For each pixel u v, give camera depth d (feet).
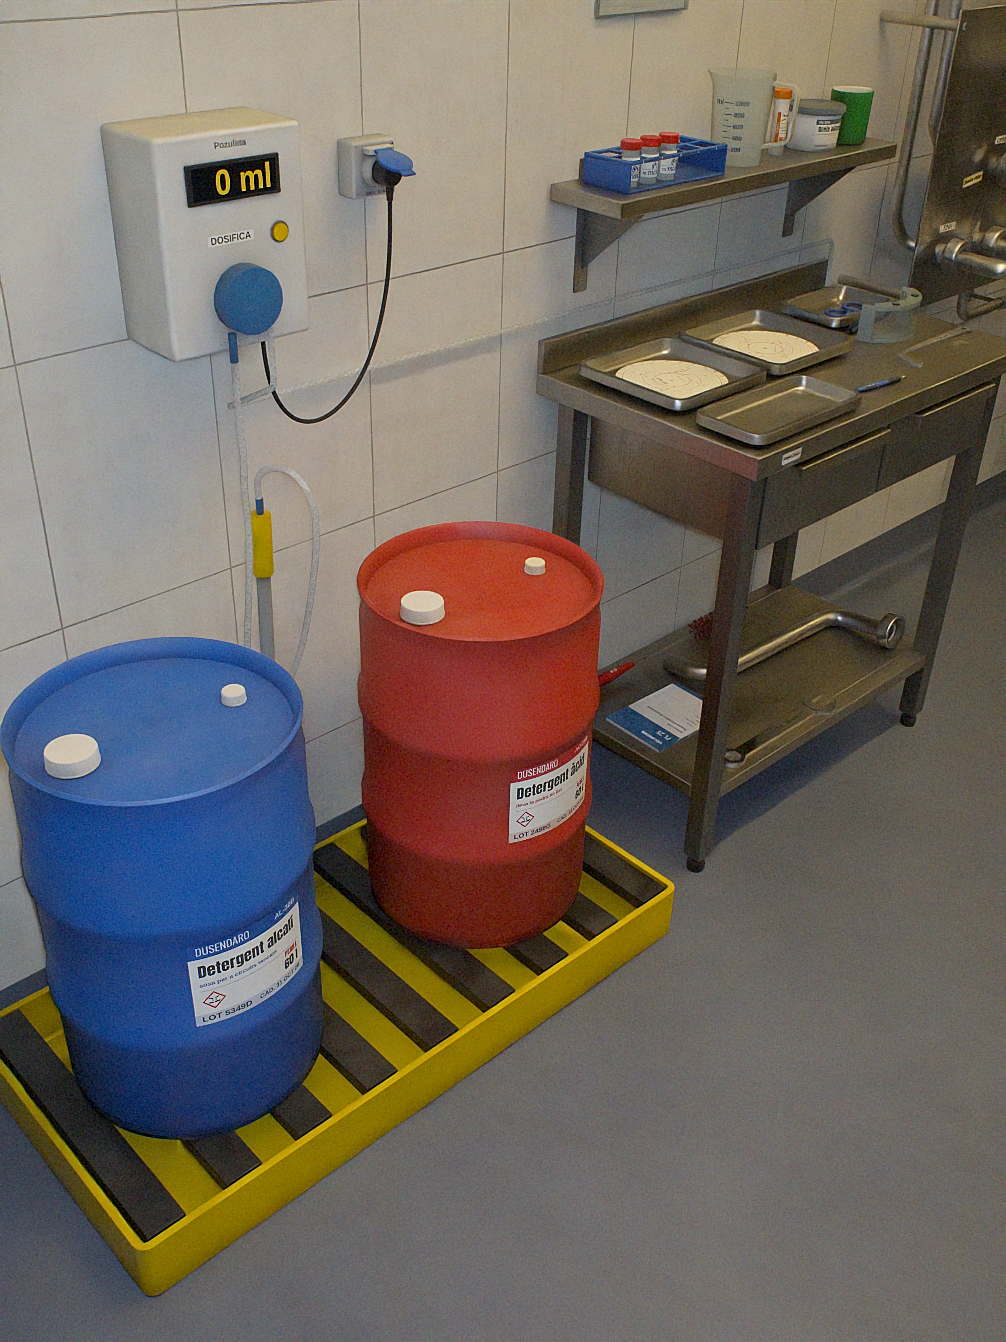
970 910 8.308
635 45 7.364
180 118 5.587
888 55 9.005
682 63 7.676
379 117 6.405
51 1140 6.294
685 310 8.444
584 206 7.202
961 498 8.956
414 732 6.687
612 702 9.006
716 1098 7.029
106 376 5.975
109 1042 5.934
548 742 6.723
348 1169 6.605
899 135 9.487
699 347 7.954
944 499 12.460
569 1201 6.482
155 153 5.251
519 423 7.986
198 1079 6.067
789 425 6.985
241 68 5.810
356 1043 6.823
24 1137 6.718
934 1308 6.057
